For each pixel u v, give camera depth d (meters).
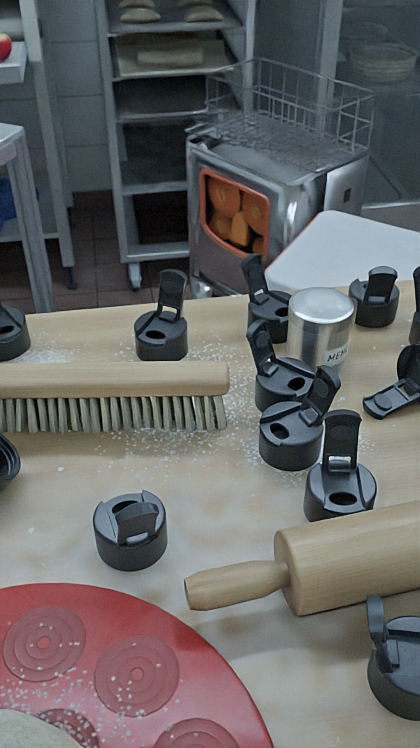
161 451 0.745
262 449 0.728
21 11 1.977
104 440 0.758
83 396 0.736
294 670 0.560
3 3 2.154
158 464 0.731
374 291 0.877
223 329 0.911
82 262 2.776
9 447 0.709
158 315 0.878
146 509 0.570
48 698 0.532
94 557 0.643
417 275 0.849
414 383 0.792
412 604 0.605
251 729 0.514
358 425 0.661
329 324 0.780
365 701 0.541
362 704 0.539
